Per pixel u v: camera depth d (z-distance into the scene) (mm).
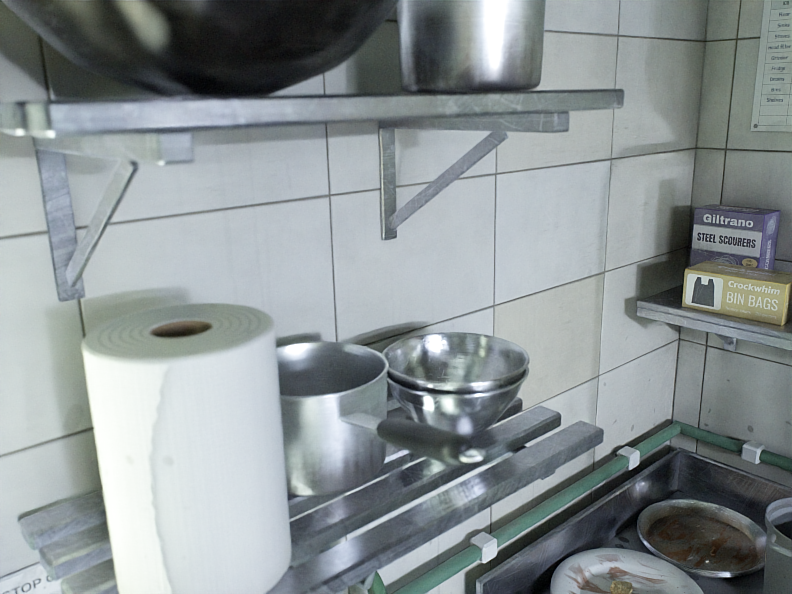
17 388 667
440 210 992
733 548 1368
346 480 704
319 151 840
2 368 655
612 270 1318
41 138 615
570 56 1117
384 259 940
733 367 1469
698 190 1452
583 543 1347
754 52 1321
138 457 500
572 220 1203
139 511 514
